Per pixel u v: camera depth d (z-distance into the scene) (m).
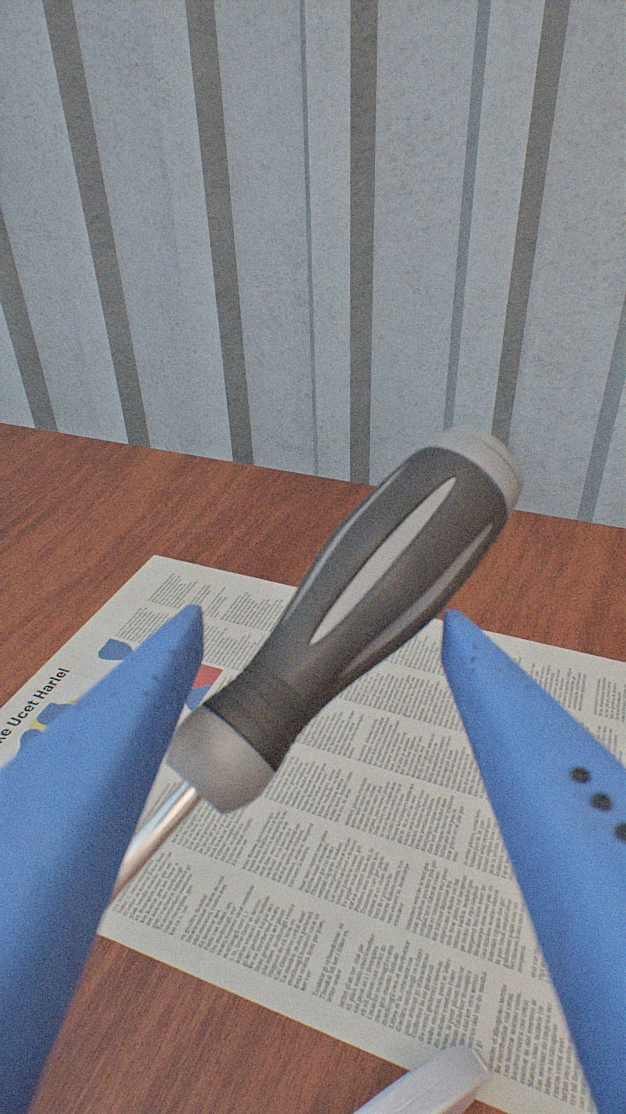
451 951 0.354
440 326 0.940
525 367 0.927
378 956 0.353
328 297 0.944
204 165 0.915
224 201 0.952
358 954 0.354
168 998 0.340
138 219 1.024
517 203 0.799
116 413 1.197
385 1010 0.333
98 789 0.098
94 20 0.898
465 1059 0.296
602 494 0.946
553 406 0.940
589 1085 0.076
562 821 0.092
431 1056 0.295
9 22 0.941
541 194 0.812
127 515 0.694
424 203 0.866
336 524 0.671
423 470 0.174
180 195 0.946
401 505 0.168
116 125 0.961
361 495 0.712
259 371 1.084
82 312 1.111
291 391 1.081
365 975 0.346
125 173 0.993
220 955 0.355
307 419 1.097
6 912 0.074
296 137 0.882
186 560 0.630
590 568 0.605
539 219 0.828
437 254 0.893
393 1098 0.280
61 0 0.890
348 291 0.929
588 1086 0.076
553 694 0.490
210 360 1.068
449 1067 0.291
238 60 0.860
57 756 0.104
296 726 0.157
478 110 0.772
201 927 0.367
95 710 0.118
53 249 1.107
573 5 0.714
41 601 0.589
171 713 0.138
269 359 1.066
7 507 0.712
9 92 0.994
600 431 0.925
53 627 0.562
